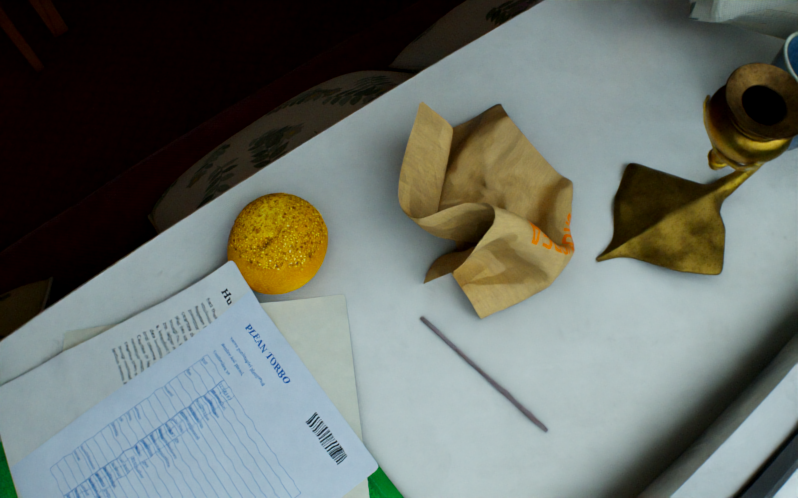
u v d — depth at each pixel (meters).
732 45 0.506
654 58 0.499
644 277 0.416
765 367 0.383
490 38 0.509
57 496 0.355
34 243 0.883
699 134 0.465
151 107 1.535
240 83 1.559
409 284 0.417
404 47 1.020
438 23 0.915
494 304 0.398
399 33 1.037
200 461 0.364
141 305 0.414
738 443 0.318
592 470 0.363
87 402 0.380
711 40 0.508
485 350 0.397
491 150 0.413
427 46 0.891
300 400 0.380
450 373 0.391
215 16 1.666
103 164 1.466
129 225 0.888
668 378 0.386
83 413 0.376
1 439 0.375
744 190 0.444
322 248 0.409
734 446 0.317
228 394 0.381
